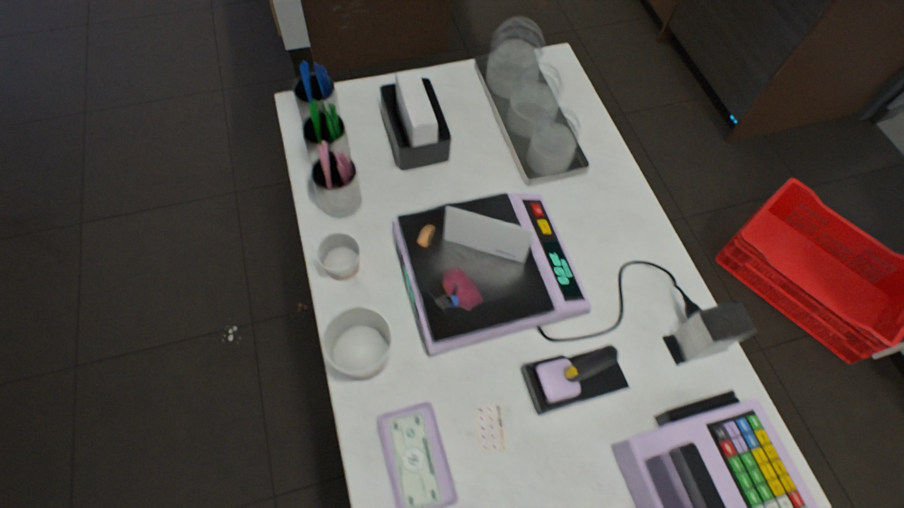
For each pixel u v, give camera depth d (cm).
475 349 104.2
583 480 93.6
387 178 123.1
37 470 168.3
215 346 190.0
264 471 171.0
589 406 99.8
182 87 248.5
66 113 238.1
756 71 220.9
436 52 266.0
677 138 246.6
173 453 172.4
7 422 174.8
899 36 211.0
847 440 183.6
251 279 203.1
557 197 122.6
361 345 103.1
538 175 124.9
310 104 114.6
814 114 247.3
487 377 101.7
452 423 97.3
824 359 197.5
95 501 164.8
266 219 216.2
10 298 195.3
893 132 254.2
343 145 117.0
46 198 216.4
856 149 248.0
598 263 114.7
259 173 227.0
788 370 194.8
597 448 96.3
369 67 260.0
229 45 263.1
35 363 184.4
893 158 246.3
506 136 128.2
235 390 182.9
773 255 216.6
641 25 283.8
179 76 251.8
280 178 226.2
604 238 117.8
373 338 103.9
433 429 96.2
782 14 203.1
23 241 206.7
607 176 126.1
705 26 243.0
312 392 183.7
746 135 246.1
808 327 201.2
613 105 254.9
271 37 267.1
